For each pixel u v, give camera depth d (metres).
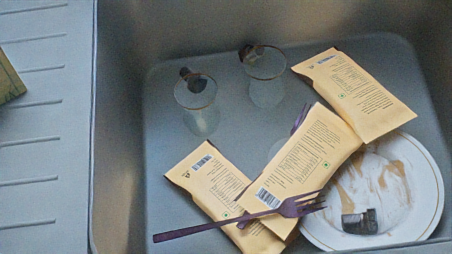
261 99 0.838
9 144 0.612
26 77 0.656
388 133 0.770
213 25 0.837
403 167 0.753
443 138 0.777
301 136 0.747
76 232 0.557
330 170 0.730
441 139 0.778
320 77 0.813
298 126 0.810
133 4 0.787
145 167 0.799
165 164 0.800
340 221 0.732
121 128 0.721
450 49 0.732
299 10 0.828
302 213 0.700
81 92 0.638
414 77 0.832
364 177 0.759
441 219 0.725
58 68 0.658
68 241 0.553
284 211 0.703
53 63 0.662
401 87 0.826
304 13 0.833
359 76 0.799
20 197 0.581
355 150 0.758
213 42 0.864
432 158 0.745
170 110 0.843
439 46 0.765
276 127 0.813
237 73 0.865
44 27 0.691
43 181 0.588
